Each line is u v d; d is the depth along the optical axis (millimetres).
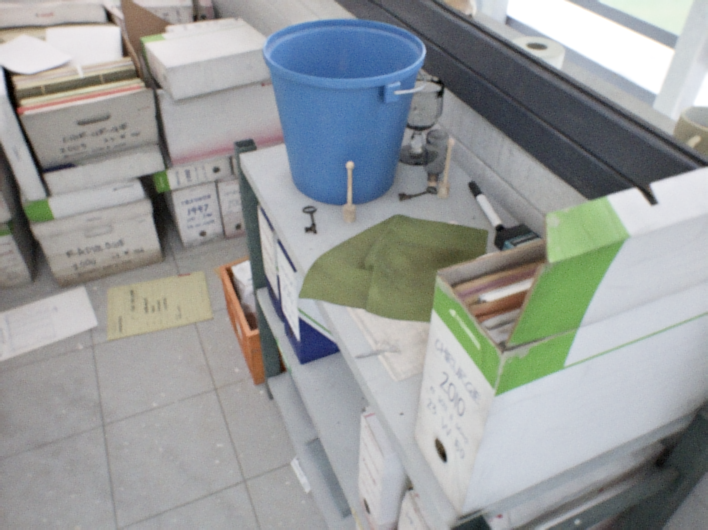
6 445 1517
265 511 1398
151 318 1860
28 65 1682
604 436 620
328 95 845
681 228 406
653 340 519
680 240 421
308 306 1093
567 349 463
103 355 1750
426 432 617
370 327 788
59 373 1696
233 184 2037
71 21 1869
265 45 920
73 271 1946
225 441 1539
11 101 1942
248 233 1254
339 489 1331
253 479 1459
